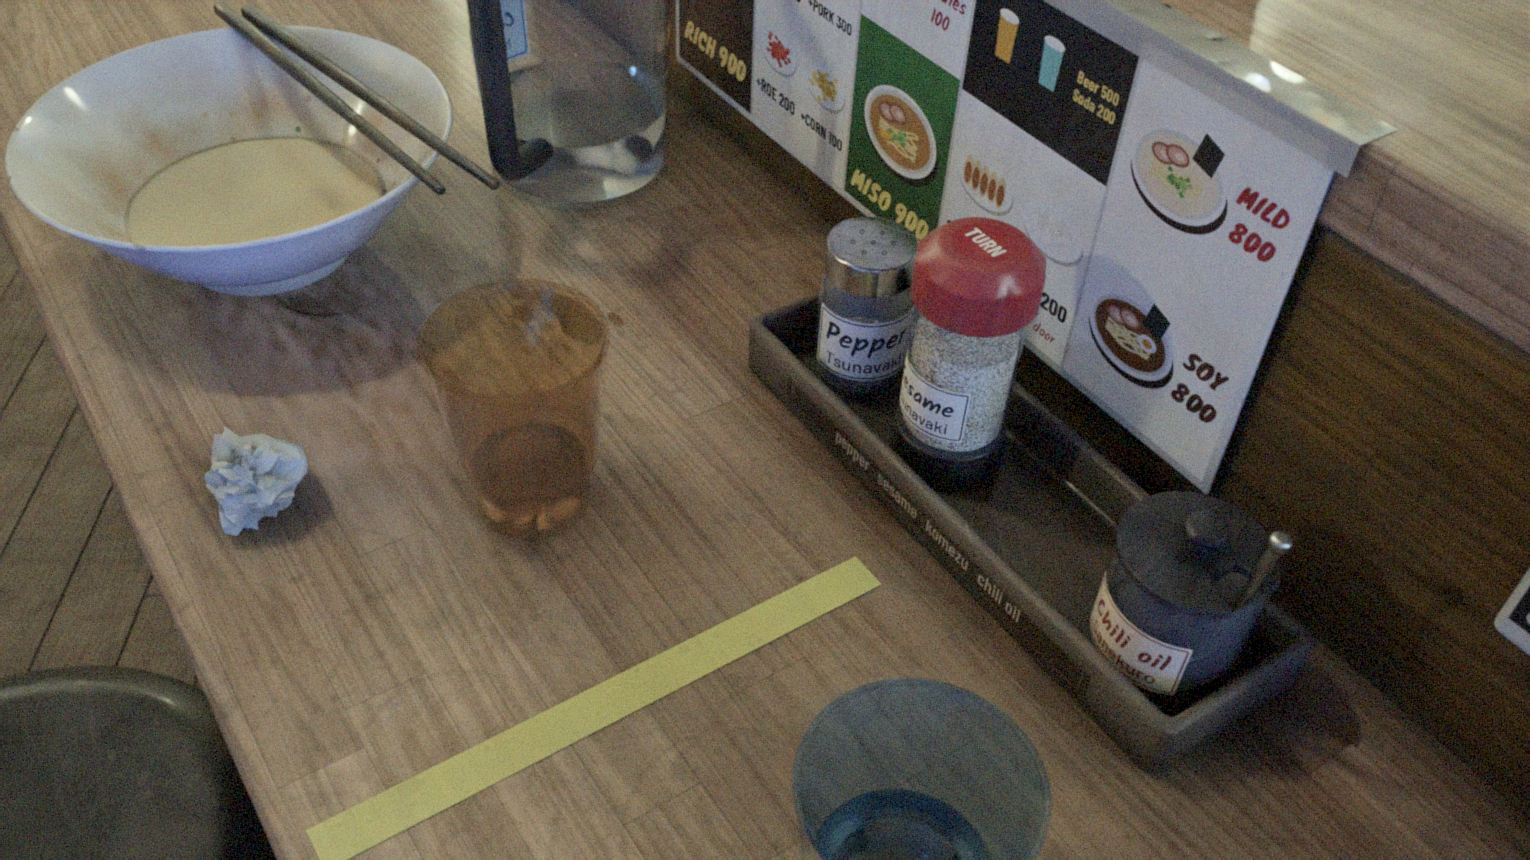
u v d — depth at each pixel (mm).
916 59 606
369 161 712
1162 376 547
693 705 501
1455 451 449
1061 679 509
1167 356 540
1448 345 436
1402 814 479
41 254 685
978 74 574
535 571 545
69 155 657
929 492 545
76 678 842
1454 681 486
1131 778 486
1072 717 504
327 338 646
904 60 614
